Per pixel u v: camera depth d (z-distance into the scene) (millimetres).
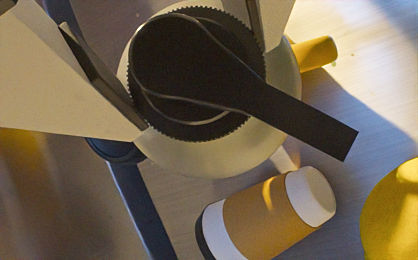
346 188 429
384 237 349
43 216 448
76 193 484
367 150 411
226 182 484
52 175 468
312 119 92
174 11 111
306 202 396
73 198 479
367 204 371
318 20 403
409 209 337
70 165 488
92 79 92
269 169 459
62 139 489
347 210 433
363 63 395
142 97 112
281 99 93
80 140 506
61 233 458
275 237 410
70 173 485
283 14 109
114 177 527
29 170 450
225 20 110
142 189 553
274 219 405
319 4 399
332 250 450
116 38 502
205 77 94
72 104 92
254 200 417
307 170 410
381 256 357
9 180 431
